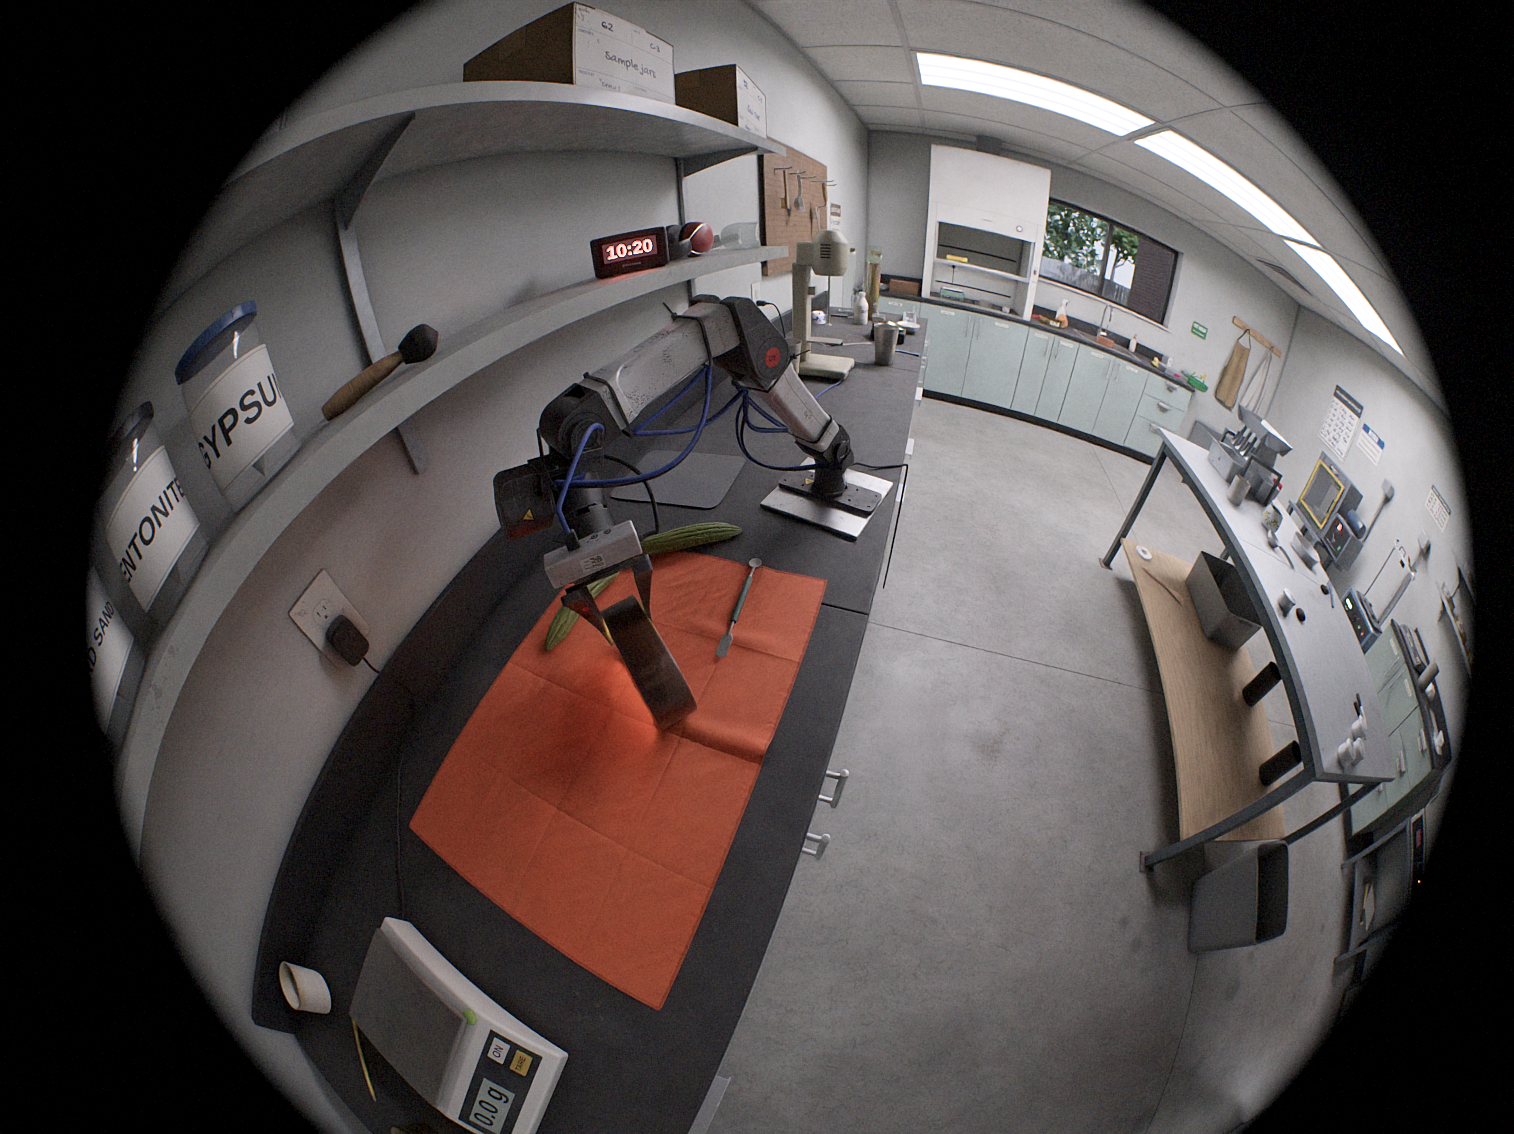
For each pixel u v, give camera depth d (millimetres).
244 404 110
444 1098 119
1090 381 2603
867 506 778
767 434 1011
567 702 537
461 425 509
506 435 605
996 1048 684
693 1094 227
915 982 883
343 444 198
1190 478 1183
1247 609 1262
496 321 378
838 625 619
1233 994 431
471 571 587
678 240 648
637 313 817
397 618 472
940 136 1904
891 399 1168
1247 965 486
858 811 1262
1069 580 1907
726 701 541
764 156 967
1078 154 1300
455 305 407
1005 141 1608
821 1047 766
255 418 128
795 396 577
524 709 527
